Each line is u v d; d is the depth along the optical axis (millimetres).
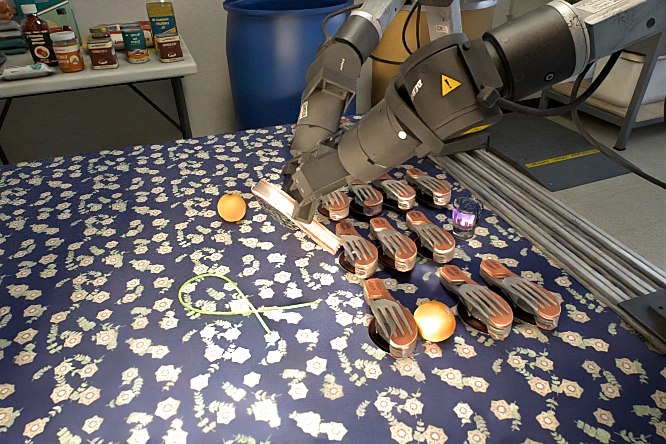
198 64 2273
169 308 639
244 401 513
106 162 1033
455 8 811
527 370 539
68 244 772
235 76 1957
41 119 2150
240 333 597
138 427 490
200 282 683
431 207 844
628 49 2534
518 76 331
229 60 1959
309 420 492
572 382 524
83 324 617
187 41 2202
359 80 2630
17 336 602
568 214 778
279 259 725
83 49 1897
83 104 2181
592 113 2792
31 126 2150
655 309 575
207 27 2201
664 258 1845
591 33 327
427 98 344
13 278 701
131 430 487
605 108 2743
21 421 498
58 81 1548
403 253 671
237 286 674
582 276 655
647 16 323
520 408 498
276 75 1841
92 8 1998
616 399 505
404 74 359
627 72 2637
